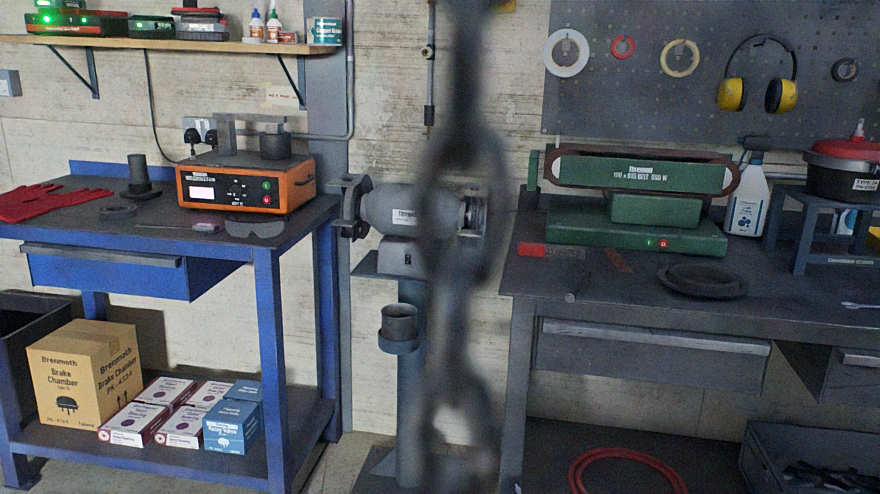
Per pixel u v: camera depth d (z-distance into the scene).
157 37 1.803
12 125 2.184
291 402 2.179
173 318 2.320
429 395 0.145
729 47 1.699
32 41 1.807
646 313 1.294
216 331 2.305
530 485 1.815
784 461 1.809
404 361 1.894
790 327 1.252
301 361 2.281
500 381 2.166
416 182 0.130
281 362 1.697
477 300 2.087
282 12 1.901
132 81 2.054
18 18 2.055
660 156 1.666
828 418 2.004
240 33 1.943
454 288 0.129
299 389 2.259
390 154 1.982
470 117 0.117
